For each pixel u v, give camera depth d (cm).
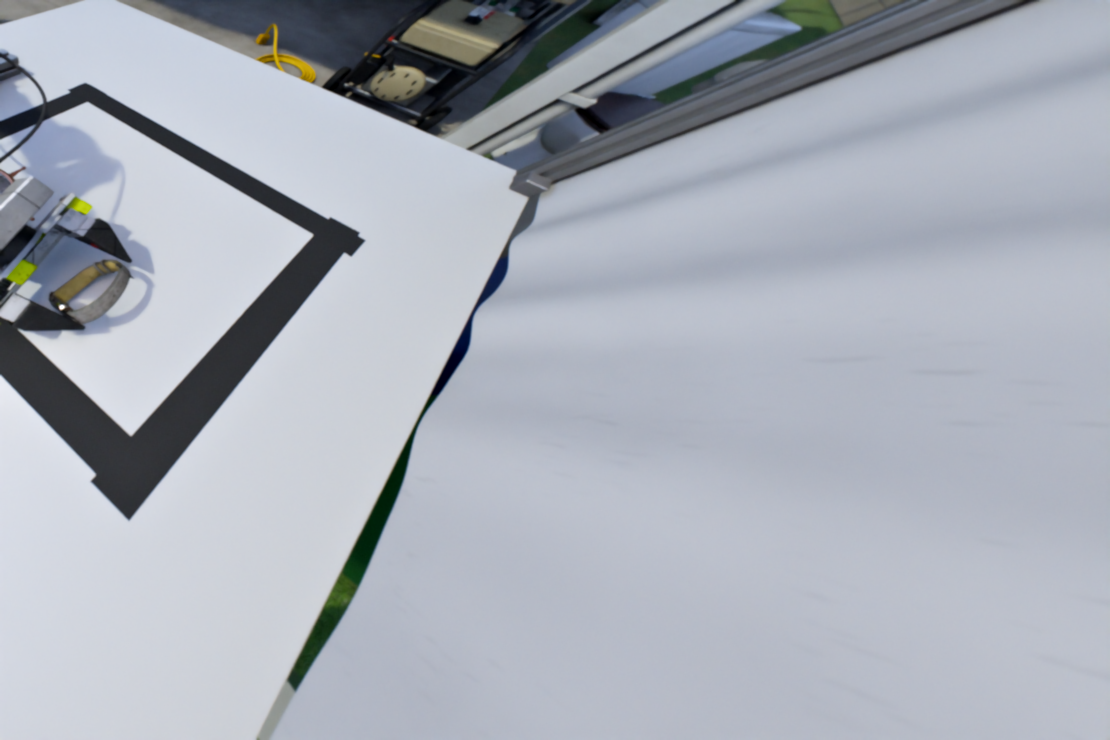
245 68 67.1
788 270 22.0
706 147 36.2
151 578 24.7
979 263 16.8
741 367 20.2
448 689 18.1
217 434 30.3
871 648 11.9
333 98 62.8
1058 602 10.5
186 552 25.7
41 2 246.2
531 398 27.1
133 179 47.7
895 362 16.6
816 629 12.8
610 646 15.7
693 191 32.1
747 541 15.1
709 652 13.9
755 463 16.7
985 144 20.6
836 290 19.7
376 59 175.2
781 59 33.3
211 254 41.3
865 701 11.4
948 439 14.0
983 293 16.2
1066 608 10.4
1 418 30.0
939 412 14.7
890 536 13.0
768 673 12.8
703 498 16.9
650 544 17.1
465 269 42.4
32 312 28.7
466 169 53.5
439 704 17.9
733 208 28.5
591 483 20.2
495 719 16.3
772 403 18.2
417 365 35.0
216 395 32.1
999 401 14.0
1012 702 10.1
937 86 25.6
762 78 33.7
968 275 16.8
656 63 100.7
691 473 17.8
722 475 17.0
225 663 22.6
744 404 18.8
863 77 29.9
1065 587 10.6
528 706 16.0
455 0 169.8
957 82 24.9
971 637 11.0
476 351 35.4
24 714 20.9
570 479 21.1
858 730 11.1
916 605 11.9
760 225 26.2
